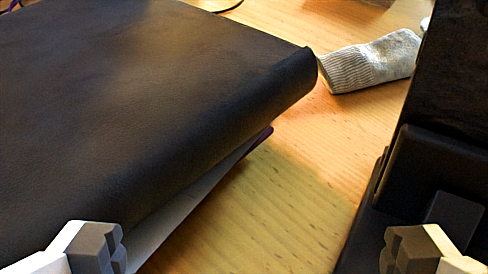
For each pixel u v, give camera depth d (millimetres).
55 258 80
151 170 153
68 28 248
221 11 411
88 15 263
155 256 193
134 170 148
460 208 148
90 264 84
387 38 312
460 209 148
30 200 134
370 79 296
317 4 435
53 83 195
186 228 207
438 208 152
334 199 222
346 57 294
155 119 170
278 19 402
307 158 247
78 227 93
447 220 151
